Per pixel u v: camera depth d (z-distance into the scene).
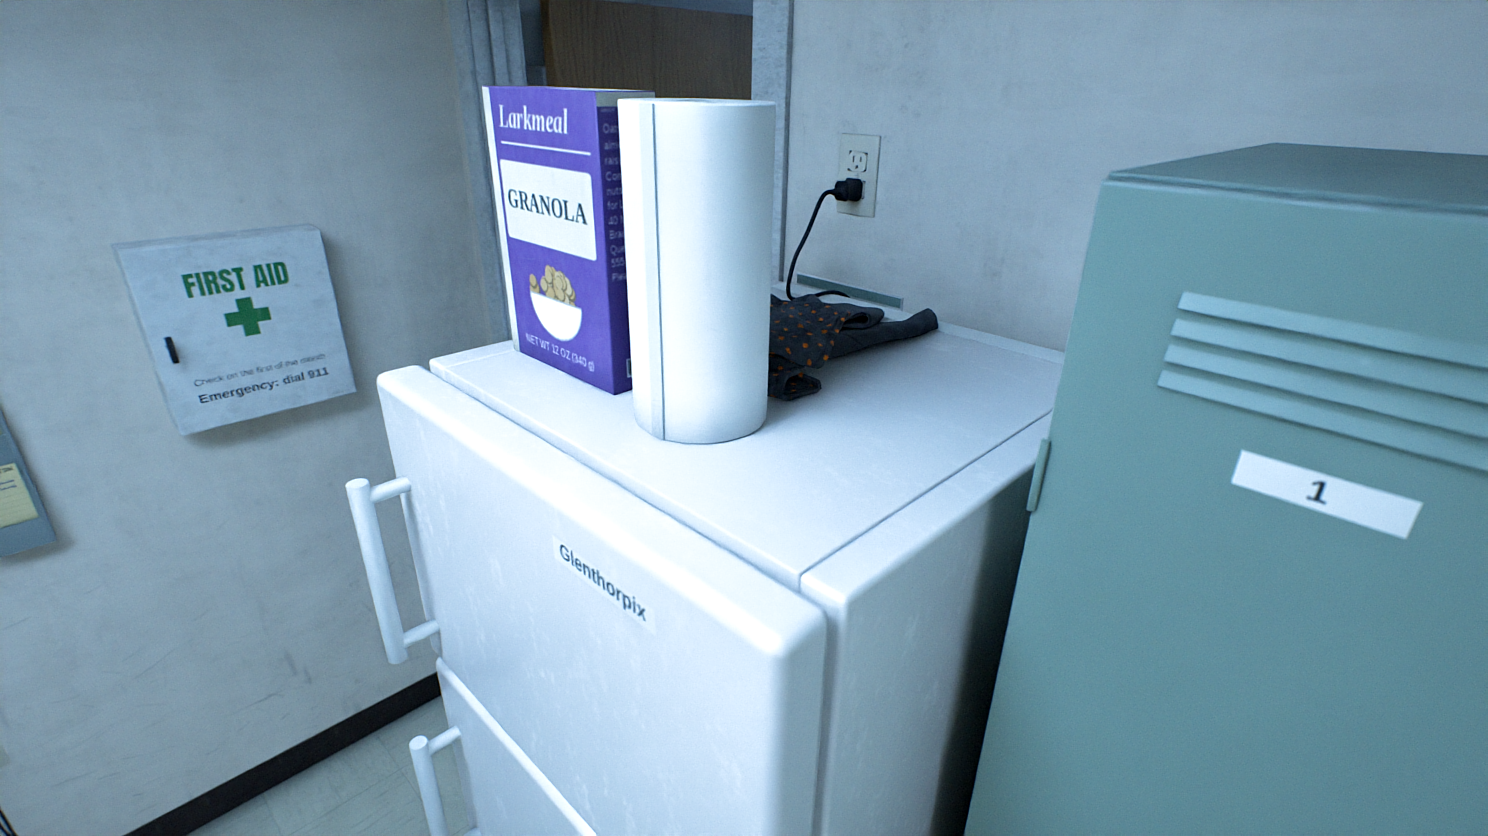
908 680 0.581
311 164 1.688
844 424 0.700
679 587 0.482
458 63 1.775
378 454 2.009
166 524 1.700
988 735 0.624
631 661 0.559
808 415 0.717
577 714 0.666
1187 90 0.778
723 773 0.509
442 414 0.705
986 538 0.609
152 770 1.842
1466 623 0.376
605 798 0.678
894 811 0.654
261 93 1.581
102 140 1.426
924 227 1.042
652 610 0.512
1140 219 0.428
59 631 1.617
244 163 1.598
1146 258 0.431
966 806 0.827
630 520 0.541
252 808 2.021
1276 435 0.411
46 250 1.417
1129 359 0.455
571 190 0.697
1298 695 0.443
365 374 1.919
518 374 0.800
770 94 1.146
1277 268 0.389
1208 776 0.497
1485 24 0.619
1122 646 0.514
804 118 1.132
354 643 2.129
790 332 0.820
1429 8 0.639
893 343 0.920
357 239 1.806
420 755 0.934
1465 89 0.638
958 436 0.681
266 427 1.789
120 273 1.501
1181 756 0.507
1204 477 0.444
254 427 1.770
